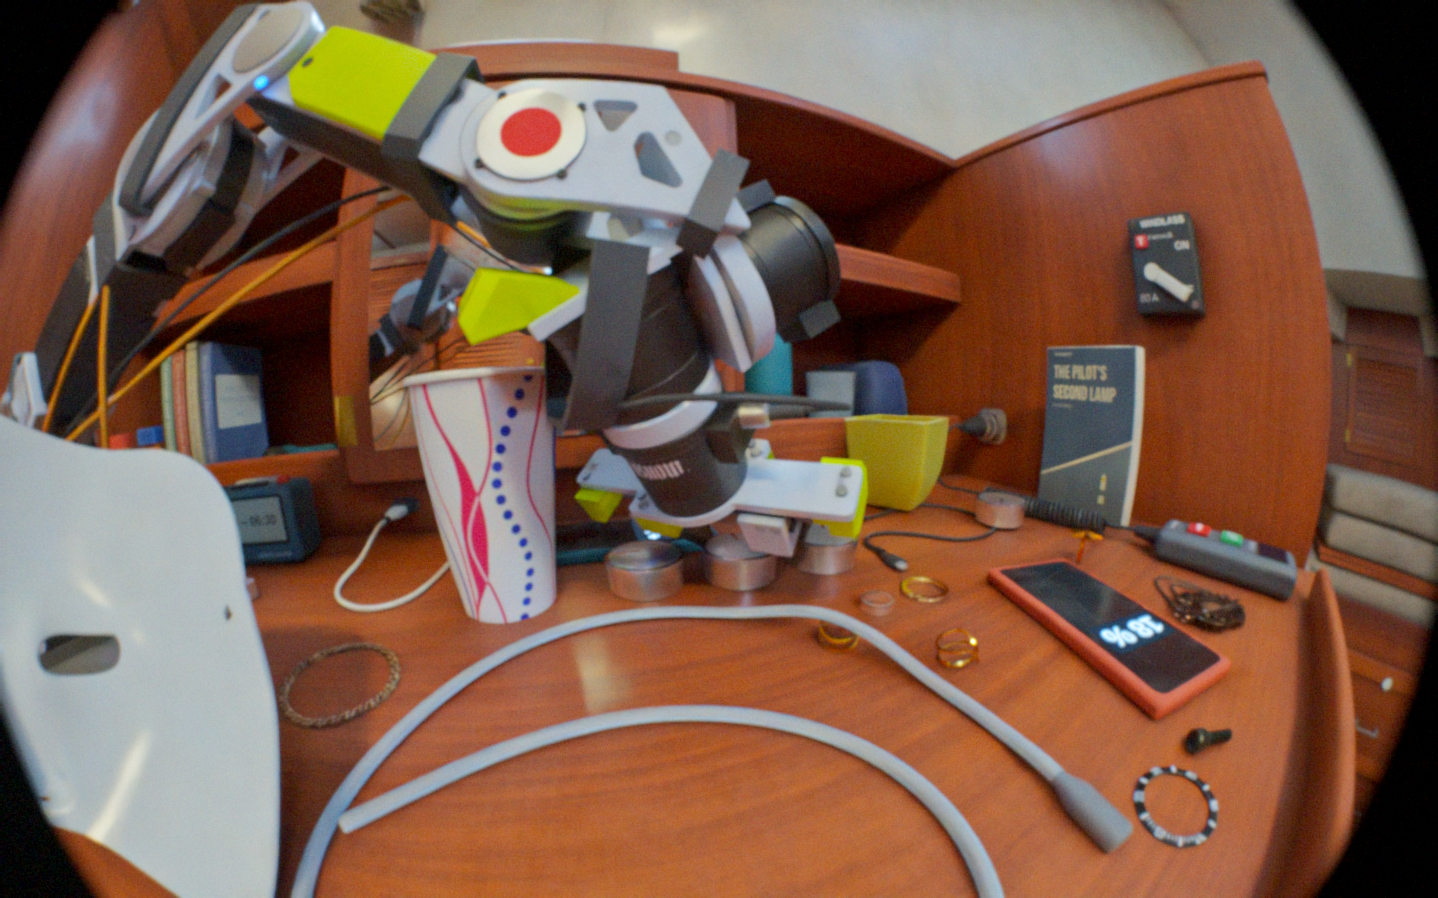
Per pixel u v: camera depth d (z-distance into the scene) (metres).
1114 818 0.055
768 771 0.116
